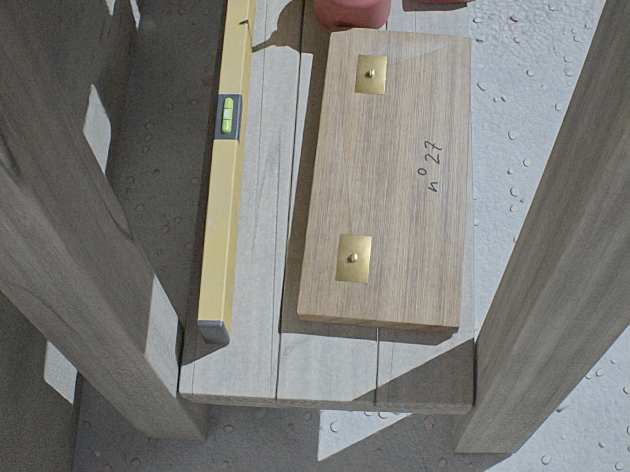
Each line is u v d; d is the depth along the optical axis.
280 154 0.899
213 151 0.847
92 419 1.009
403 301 0.810
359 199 0.850
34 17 0.823
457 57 0.906
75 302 0.587
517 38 1.184
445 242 0.830
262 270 0.853
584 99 0.429
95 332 0.644
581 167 0.434
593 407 0.988
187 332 0.832
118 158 1.137
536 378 0.690
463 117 0.879
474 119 1.137
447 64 0.903
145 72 1.185
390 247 0.830
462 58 0.906
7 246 0.507
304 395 0.805
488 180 1.103
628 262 0.476
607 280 0.501
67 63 0.929
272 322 0.833
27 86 0.429
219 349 0.825
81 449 0.995
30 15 0.813
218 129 0.855
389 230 0.836
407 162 0.863
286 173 0.890
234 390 0.809
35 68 0.438
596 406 0.988
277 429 0.996
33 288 0.568
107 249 0.583
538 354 0.633
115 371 0.740
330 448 0.986
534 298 0.548
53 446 0.920
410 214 0.842
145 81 1.179
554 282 0.508
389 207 0.845
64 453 0.956
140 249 0.671
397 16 0.958
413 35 0.919
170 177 1.122
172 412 0.865
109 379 0.766
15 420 0.812
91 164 0.541
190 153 1.134
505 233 1.075
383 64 0.906
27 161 0.434
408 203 0.846
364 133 0.877
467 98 0.887
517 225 1.078
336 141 0.874
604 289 0.514
